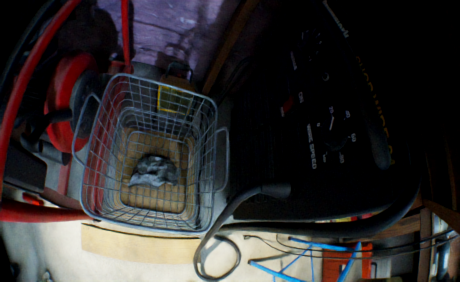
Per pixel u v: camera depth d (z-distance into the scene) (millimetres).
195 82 782
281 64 352
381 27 340
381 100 133
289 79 320
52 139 159
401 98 498
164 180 430
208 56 643
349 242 850
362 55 158
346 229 123
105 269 338
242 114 516
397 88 521
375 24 352
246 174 432
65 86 161
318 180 223
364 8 334
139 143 457
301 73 286
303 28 285
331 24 155
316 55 249
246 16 420
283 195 262
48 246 190
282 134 322
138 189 424
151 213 399
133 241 415
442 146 149
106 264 348
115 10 356
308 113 261
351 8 358
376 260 639
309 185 238
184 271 505
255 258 677
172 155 517
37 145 85
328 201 198
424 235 273
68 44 355
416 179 69
